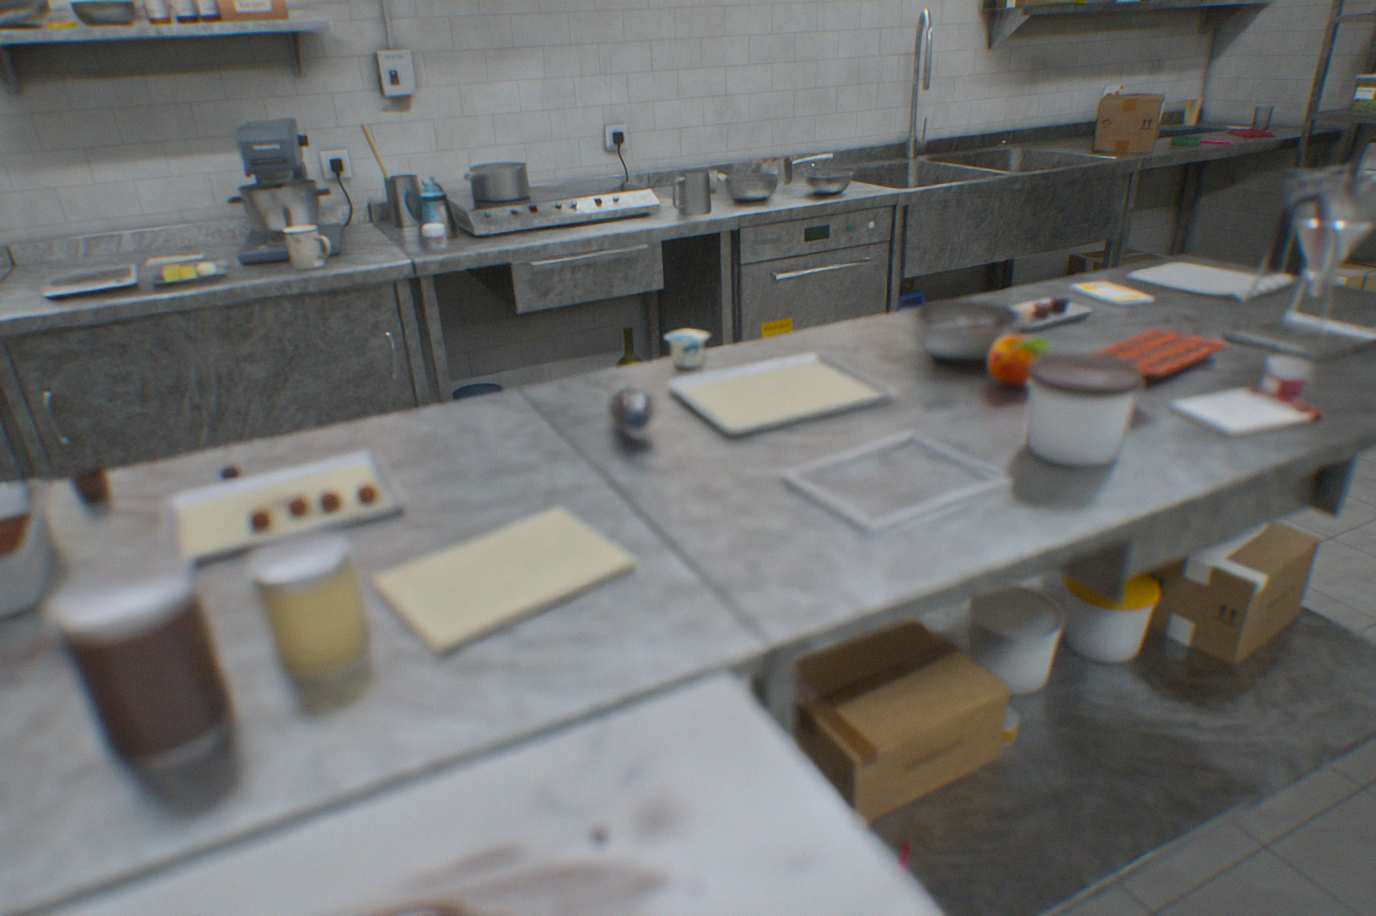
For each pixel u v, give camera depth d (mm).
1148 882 1608
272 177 2425
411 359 2534
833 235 2981
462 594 912
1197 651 1871
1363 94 3576
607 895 594
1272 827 1703
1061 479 1096
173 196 2705
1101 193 3446
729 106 3383
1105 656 1844
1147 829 1470
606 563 953
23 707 796
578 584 920
